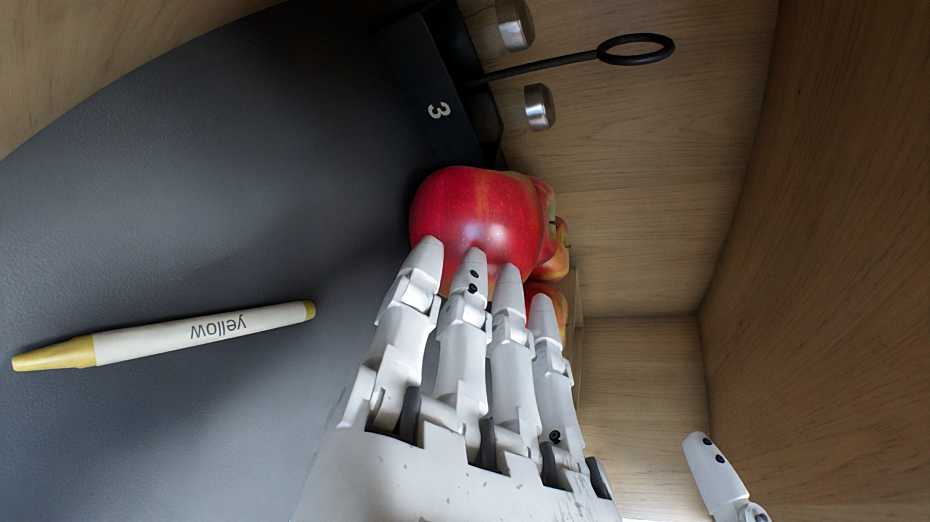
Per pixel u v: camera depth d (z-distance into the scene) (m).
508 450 0.063
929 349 0.077
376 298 0.160
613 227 0.428
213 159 0.085
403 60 0.165
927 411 0.072
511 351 0.098
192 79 0.075
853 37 0.103
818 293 0.176
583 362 0.577
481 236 0.147
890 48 0.081
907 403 0.085
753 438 0.261
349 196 0.145
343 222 0.141
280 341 0.107
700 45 0.218
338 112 0.137
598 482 0.070
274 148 0.107
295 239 0.116
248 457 0.087
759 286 0.281
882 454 0.094
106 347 0.050
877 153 0.108
